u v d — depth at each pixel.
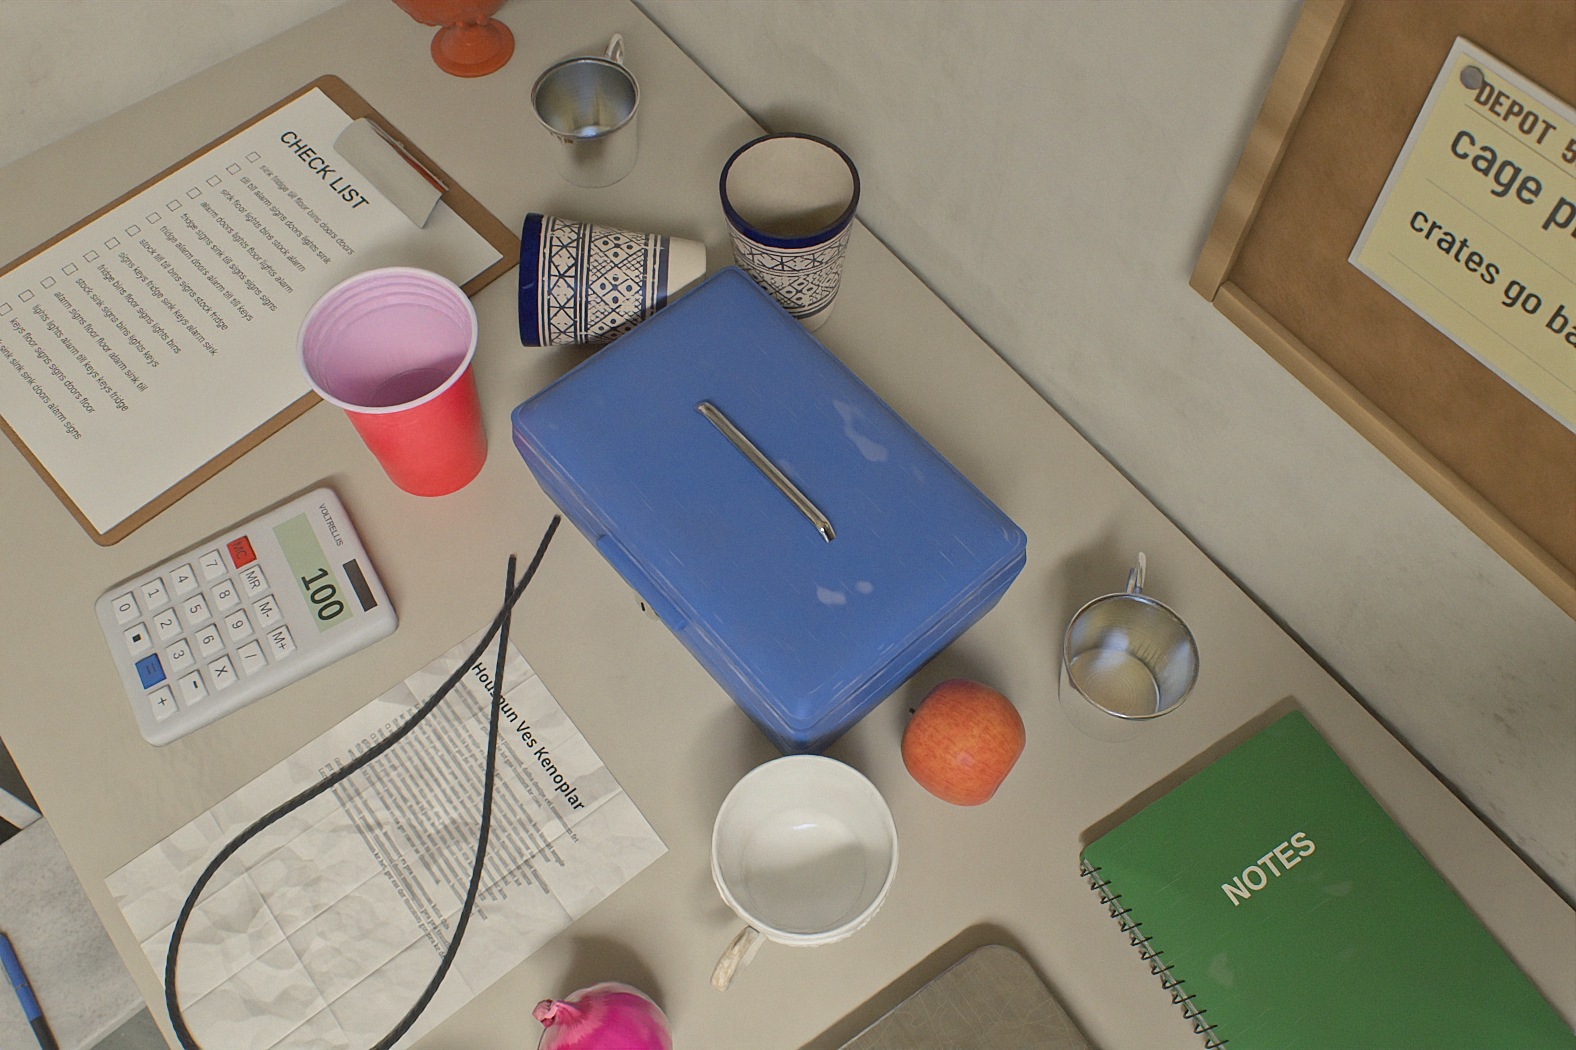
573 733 0.753
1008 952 0.683
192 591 0.775
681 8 0.995
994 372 0.870
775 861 0.703
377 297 0.763
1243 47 0.588
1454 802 0.741
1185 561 0.808
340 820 0.728
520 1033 0.679
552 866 0.718
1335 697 0.769
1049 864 0.722
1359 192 0.565
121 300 0.883
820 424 0.753
